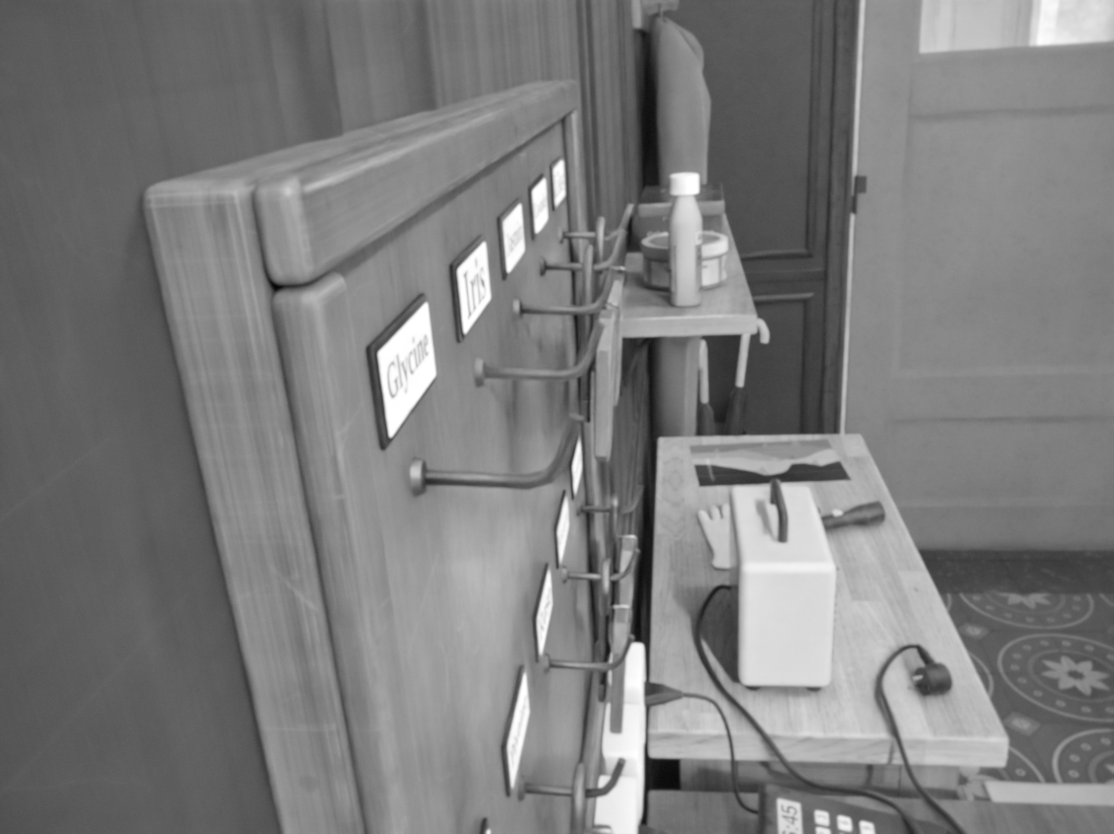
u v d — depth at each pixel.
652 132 2.127
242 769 0.166
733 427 2.848
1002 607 2.792
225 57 0.165
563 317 0.507
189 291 0.140
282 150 0.180
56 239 0.119
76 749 0.121
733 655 1.342
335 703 0.167
